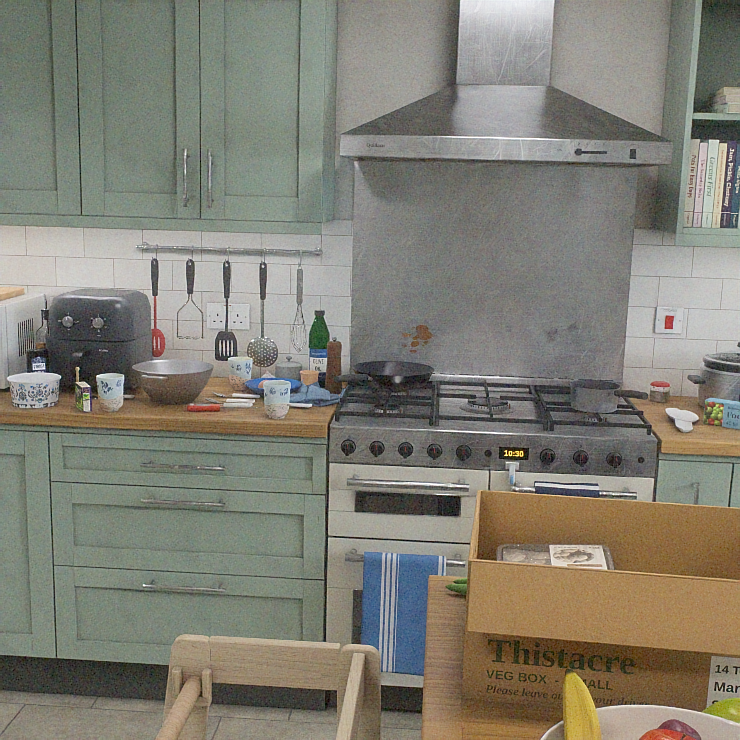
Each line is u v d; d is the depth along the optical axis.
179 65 2.855
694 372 3.215
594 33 3.053
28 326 3.149
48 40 2.878
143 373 2.846
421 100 2.811
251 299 3.282
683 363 3.212
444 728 1.200
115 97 2.894
